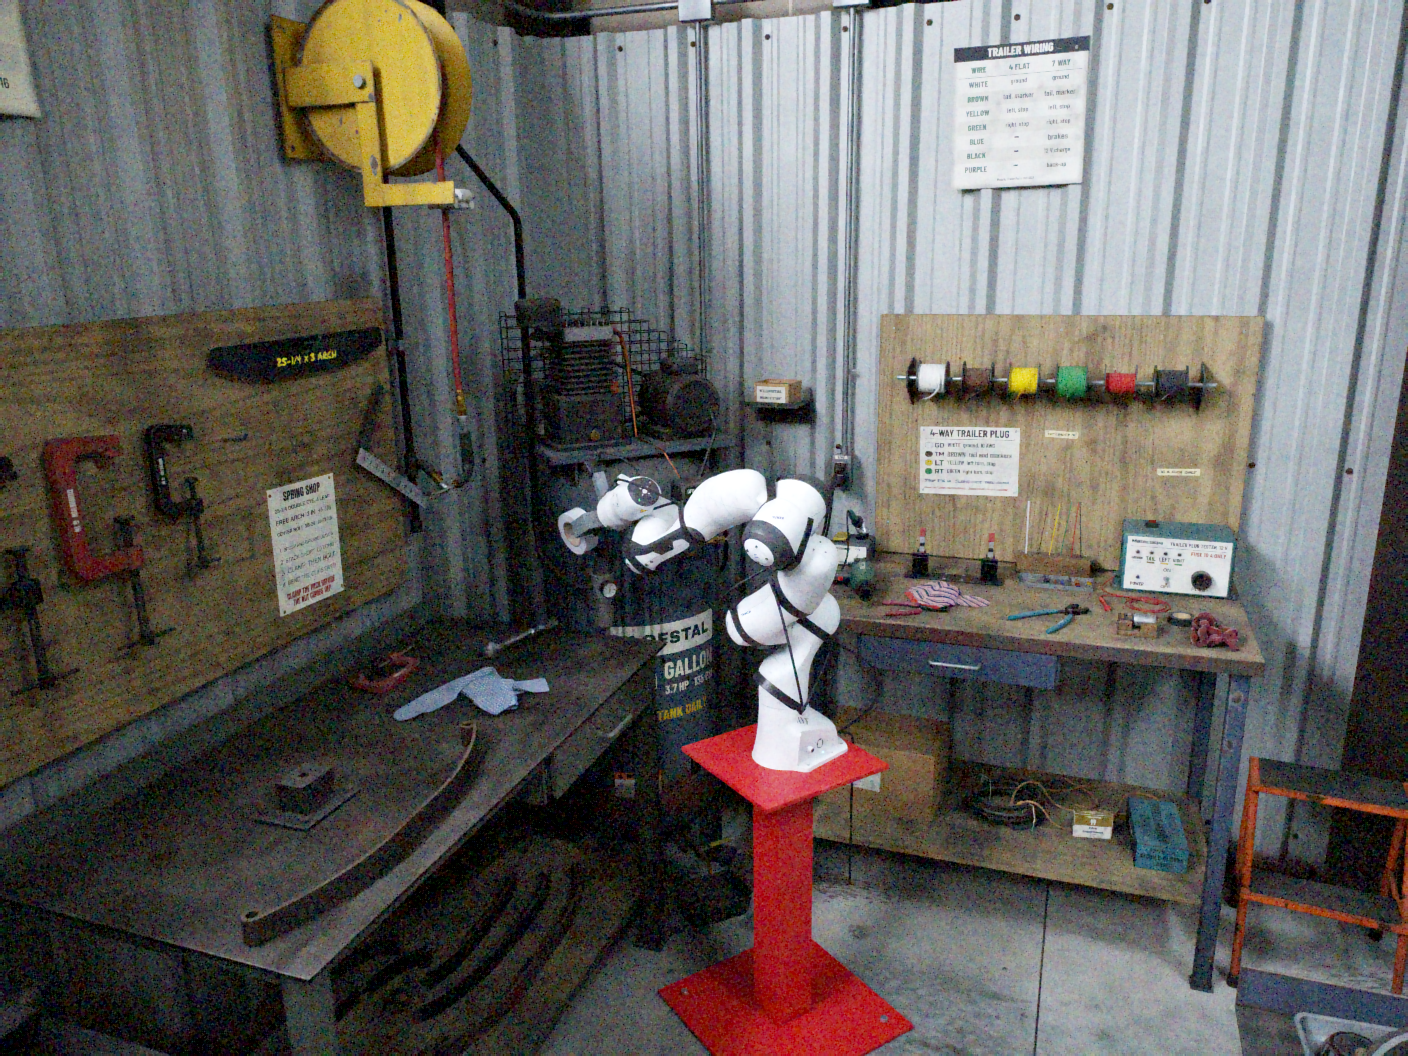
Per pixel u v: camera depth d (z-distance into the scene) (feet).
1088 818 9.320
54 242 5.756
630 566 7.567
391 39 6.947
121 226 6.247
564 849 9.386
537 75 10.454
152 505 6.367
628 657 8.370
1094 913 9.623
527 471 11.010
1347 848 9.331
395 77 7.008
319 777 6.162
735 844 10.830
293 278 7.607
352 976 7.804
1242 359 9.006
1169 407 9.302
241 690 7.434
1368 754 9.070
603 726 7.676
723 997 8.583
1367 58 8.302
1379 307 8.700
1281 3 8.332
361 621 8.499
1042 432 9.730
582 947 8.077
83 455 5.800
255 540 7.189
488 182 8.934
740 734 8.215
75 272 5.985
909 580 9.698
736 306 10.596
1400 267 8.579
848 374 10.230
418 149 7.079
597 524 7.958
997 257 9.621
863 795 9.873
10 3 5.410
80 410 5.863
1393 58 8.172
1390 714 8.928
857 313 10.197
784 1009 8.246
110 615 6.147
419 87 6.966
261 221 7.276
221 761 6.797
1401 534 8.553
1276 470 9.281
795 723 7.619
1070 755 10.596
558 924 8.122
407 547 9.057
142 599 6.144
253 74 7.121
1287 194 8.720
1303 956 9.002
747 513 6.774
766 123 10.030
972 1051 8.024
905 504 10.353
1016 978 8.802
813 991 8.632
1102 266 9.337
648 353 10.074
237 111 6.901
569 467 9.359
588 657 8.386
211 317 6.685
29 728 5.717
